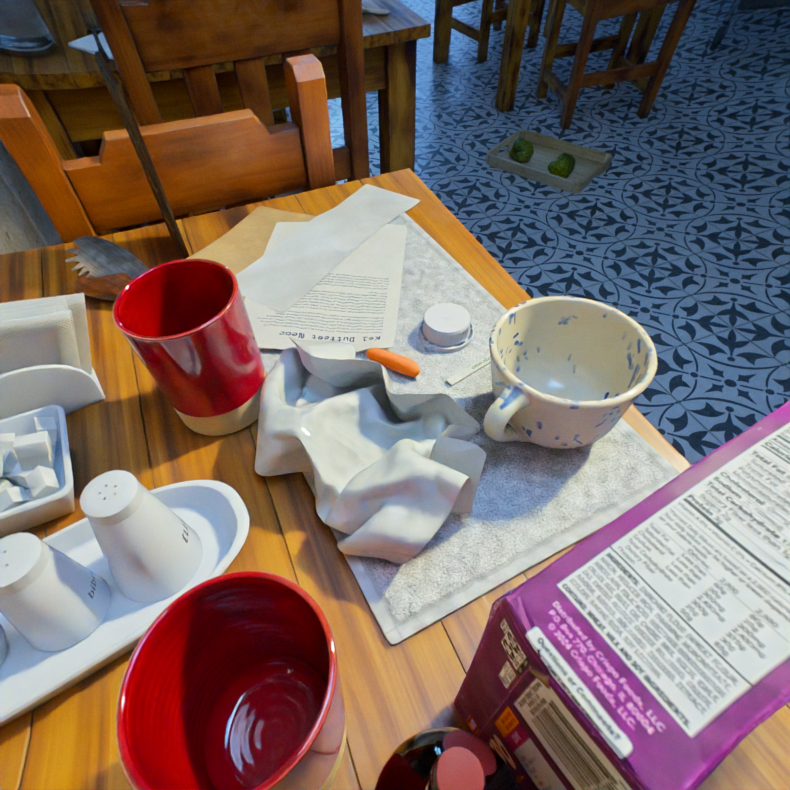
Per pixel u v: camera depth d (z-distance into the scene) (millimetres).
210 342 364
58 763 303
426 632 335
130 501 299
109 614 344
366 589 349
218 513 384
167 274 405
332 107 2745
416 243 599
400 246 594
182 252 574
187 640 257
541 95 2715
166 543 329
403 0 3806
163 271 402
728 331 1611
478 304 529
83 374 442
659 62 2388
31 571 290
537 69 2965
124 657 332
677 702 165
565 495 389
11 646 335
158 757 230
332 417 391
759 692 167
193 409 409
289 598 252
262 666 314
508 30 2434
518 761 238
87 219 625
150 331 413
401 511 336
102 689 322
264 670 314
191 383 385
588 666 170
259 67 923
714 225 1962
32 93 984
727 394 1456
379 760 294
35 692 303
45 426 400
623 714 163
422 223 632
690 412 1420
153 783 207
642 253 1874
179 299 421
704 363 1531
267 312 521
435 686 315
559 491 391
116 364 495
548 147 2390
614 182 2185
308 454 363
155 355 363
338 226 616
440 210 649
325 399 392
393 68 1160
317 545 374
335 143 2488
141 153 498
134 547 314
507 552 362
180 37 855
